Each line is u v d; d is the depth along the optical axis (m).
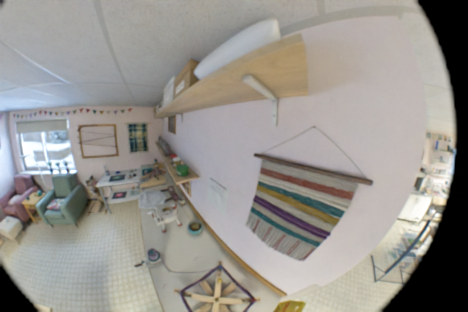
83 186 1.095
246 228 0.407
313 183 0.193
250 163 0.418
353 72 0.090
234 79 0.209
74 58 0.183
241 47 0.163
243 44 0.157
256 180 0.389
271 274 0.203
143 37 0.264
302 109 0.240
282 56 0.101
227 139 0.536
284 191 0.270
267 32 0.111
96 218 0.870
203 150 0.746
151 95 1.168
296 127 0.261
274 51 0.097
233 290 0.192
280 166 0.291
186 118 0.999
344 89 0.124
